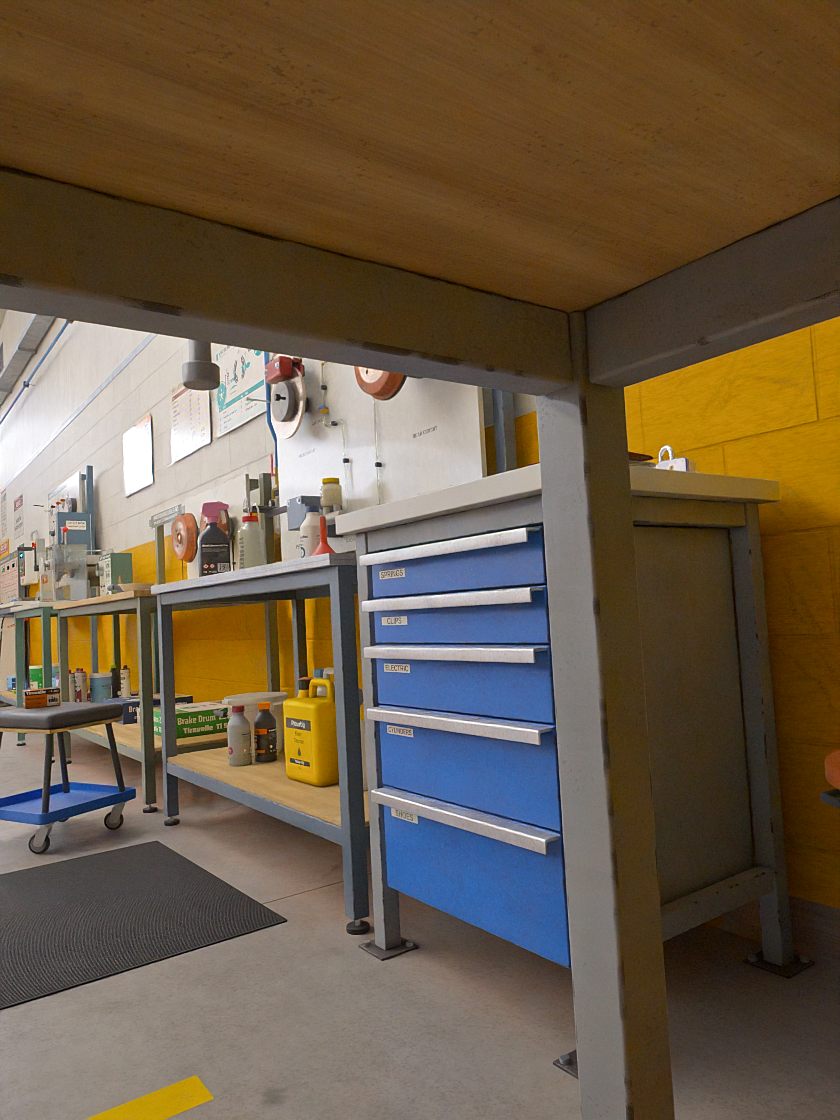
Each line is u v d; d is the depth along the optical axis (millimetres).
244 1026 1334
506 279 418
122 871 2200
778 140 303
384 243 370
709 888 1365
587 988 461
